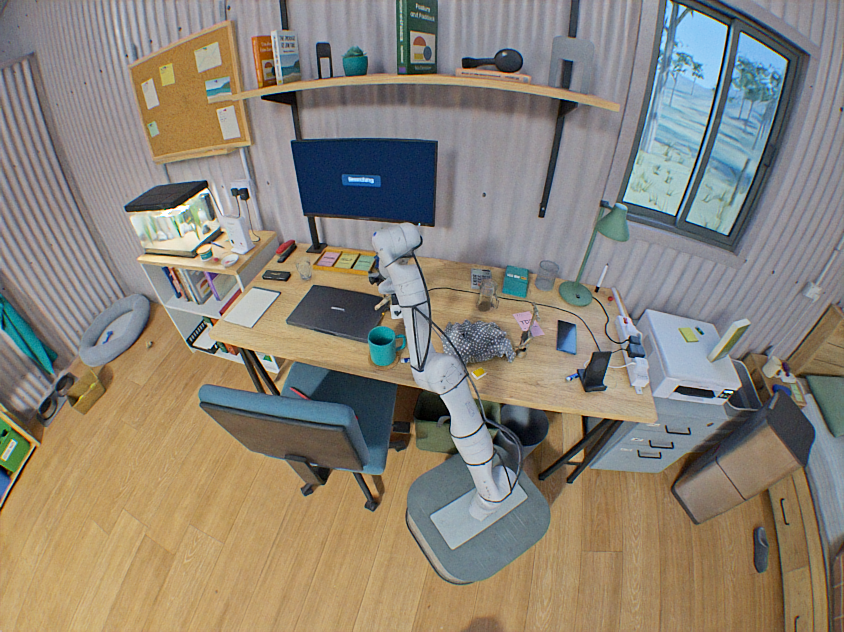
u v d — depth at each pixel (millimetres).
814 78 341
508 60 678
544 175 1075
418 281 695
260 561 1123
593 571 1041
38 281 1500
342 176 1096
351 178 1095
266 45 830
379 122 1081
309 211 1233
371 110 1063
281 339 1084
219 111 1118
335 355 1032
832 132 411
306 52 934
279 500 1342
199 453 1483
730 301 1109
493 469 872
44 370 1618
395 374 977
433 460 1504
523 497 1072
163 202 1189
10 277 1251
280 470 1453
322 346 1060
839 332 770
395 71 932
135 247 1957
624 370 954
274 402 676
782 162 625
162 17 817
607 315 1141
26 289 1408
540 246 1268
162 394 1742
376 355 957
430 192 1065
